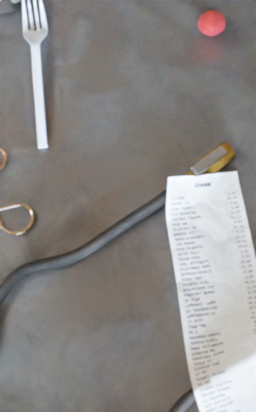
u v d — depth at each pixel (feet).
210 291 1.479
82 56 1.732
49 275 1.494
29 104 1.673
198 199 1.563
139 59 1.729
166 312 1.462
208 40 1.756
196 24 1.778
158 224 1.545
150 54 1.736
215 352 1.409
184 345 1.432
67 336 1.439
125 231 1.537
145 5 1.803
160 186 1.583
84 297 1.475
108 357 1.421
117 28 1.770
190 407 1.379
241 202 1.564
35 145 1.626
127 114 1.662
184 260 1.508
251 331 1.411
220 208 1.559
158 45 1.748
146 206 1.521
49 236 1.531
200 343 1.431
